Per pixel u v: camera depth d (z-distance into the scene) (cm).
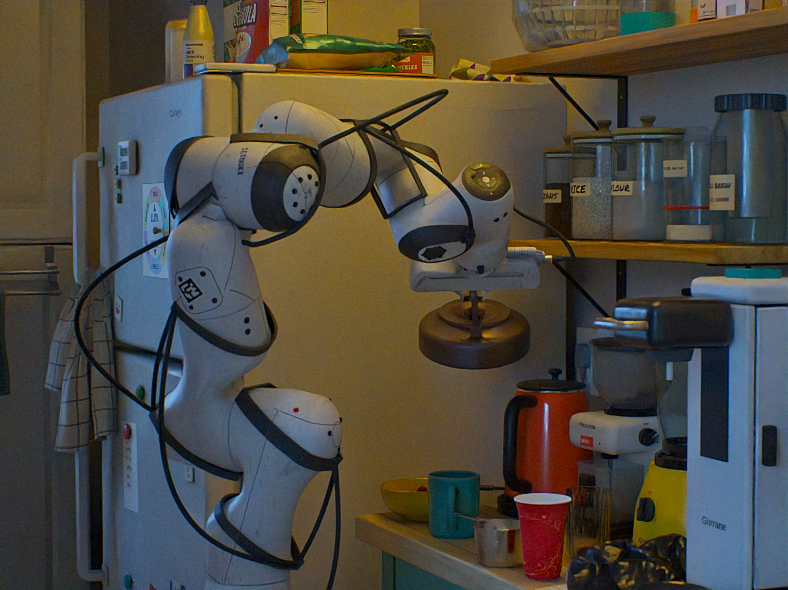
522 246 272.2
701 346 195.6
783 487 198.6
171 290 200.1
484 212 229.2
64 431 321.5
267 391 208.9
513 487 266.3
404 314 283.5
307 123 205.0
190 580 278.9
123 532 319.3
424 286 250.2
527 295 293.4
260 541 207.4
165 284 289.0
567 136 280.7
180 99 278.3
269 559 207.3
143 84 412.5
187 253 195.8
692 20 244.7
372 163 214.8
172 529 288.2
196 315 198.5
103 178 327.8
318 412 205.2
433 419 286.7
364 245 279.8
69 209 379.0
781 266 247.6
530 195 292.7
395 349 283.1
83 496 328.3
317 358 277.2
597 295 296.5
